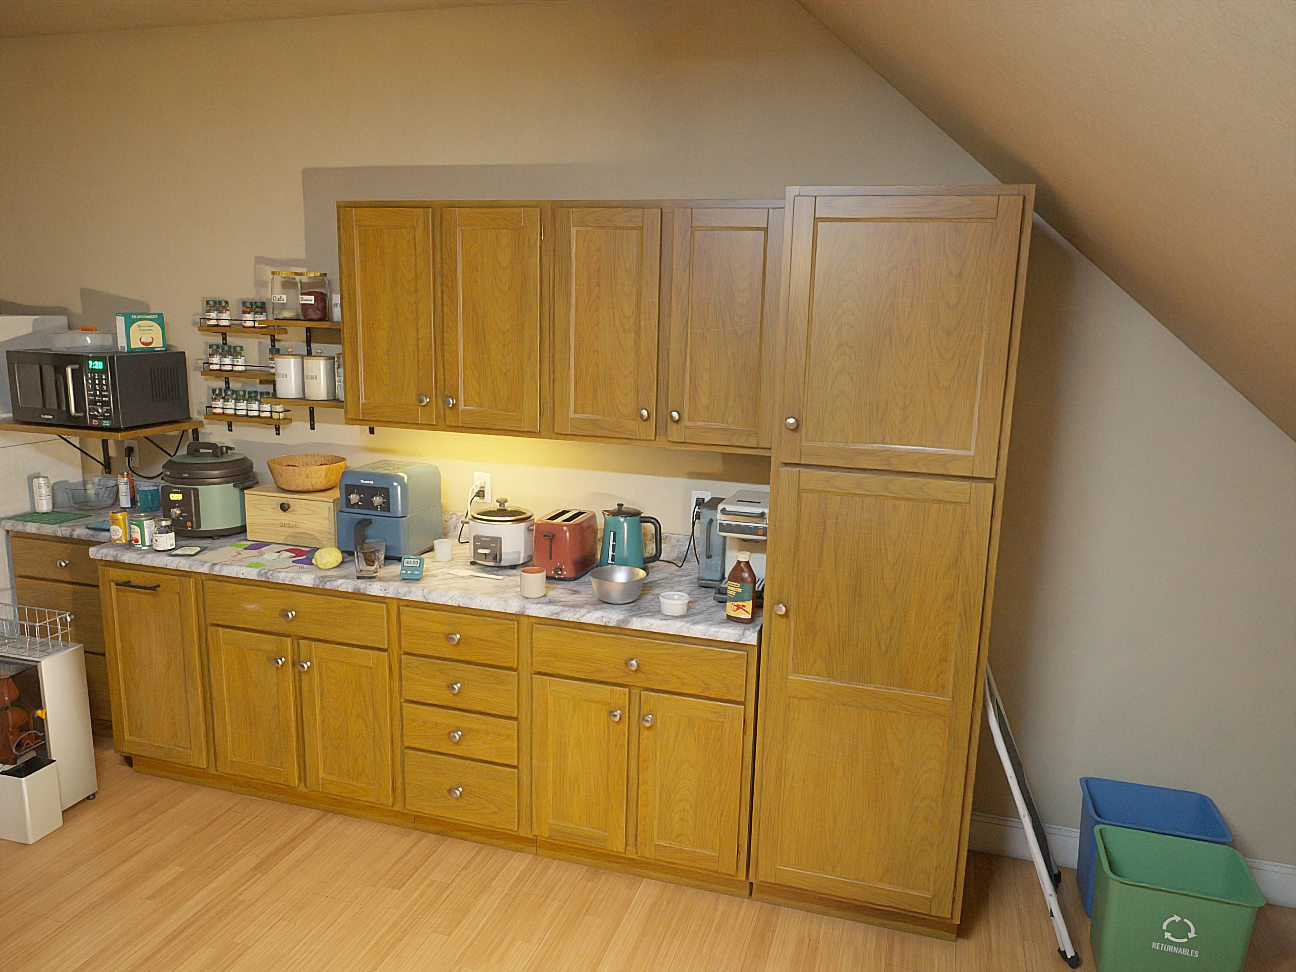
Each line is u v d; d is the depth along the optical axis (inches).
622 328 115.39
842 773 104.94
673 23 119.23
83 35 145.05
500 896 114.59
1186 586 113.88
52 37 146.76
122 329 138.91
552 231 116.30
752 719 107.51
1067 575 117.63
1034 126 75.35
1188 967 98.74
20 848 121.60
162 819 129.12
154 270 149.23
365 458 144.26
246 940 105.61
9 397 145.92
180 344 150.39
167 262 148.23
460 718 118.10
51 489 154.25
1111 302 110.60
